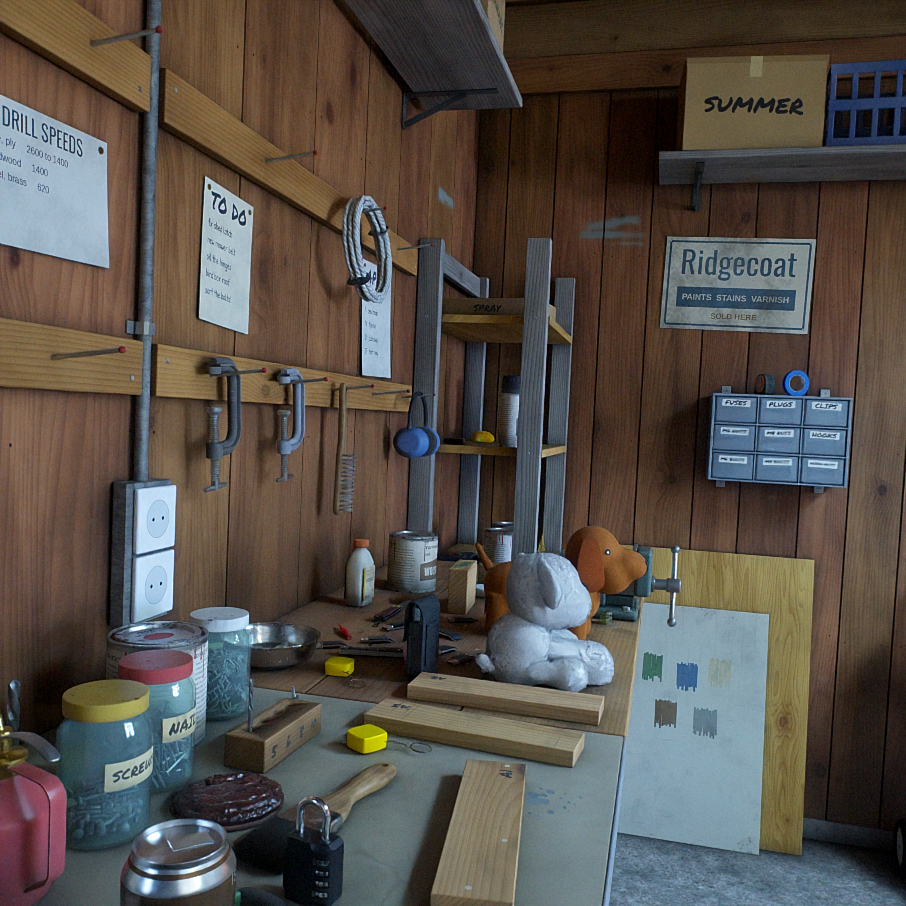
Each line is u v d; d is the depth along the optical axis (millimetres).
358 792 824
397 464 2213
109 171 1028
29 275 910
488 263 2907
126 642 915
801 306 2667
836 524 2667
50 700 979
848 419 2498
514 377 2313
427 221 2357
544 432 2881
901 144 2315
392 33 1762
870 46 2578
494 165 2891
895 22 2580
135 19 1060
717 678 2693
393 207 2065
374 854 731
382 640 1405
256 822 774
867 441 2637
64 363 939
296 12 1494
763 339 2701
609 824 806
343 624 1522
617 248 2801
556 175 2841
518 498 2241
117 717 717
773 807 2638
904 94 2544
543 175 2852
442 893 643
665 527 2795
